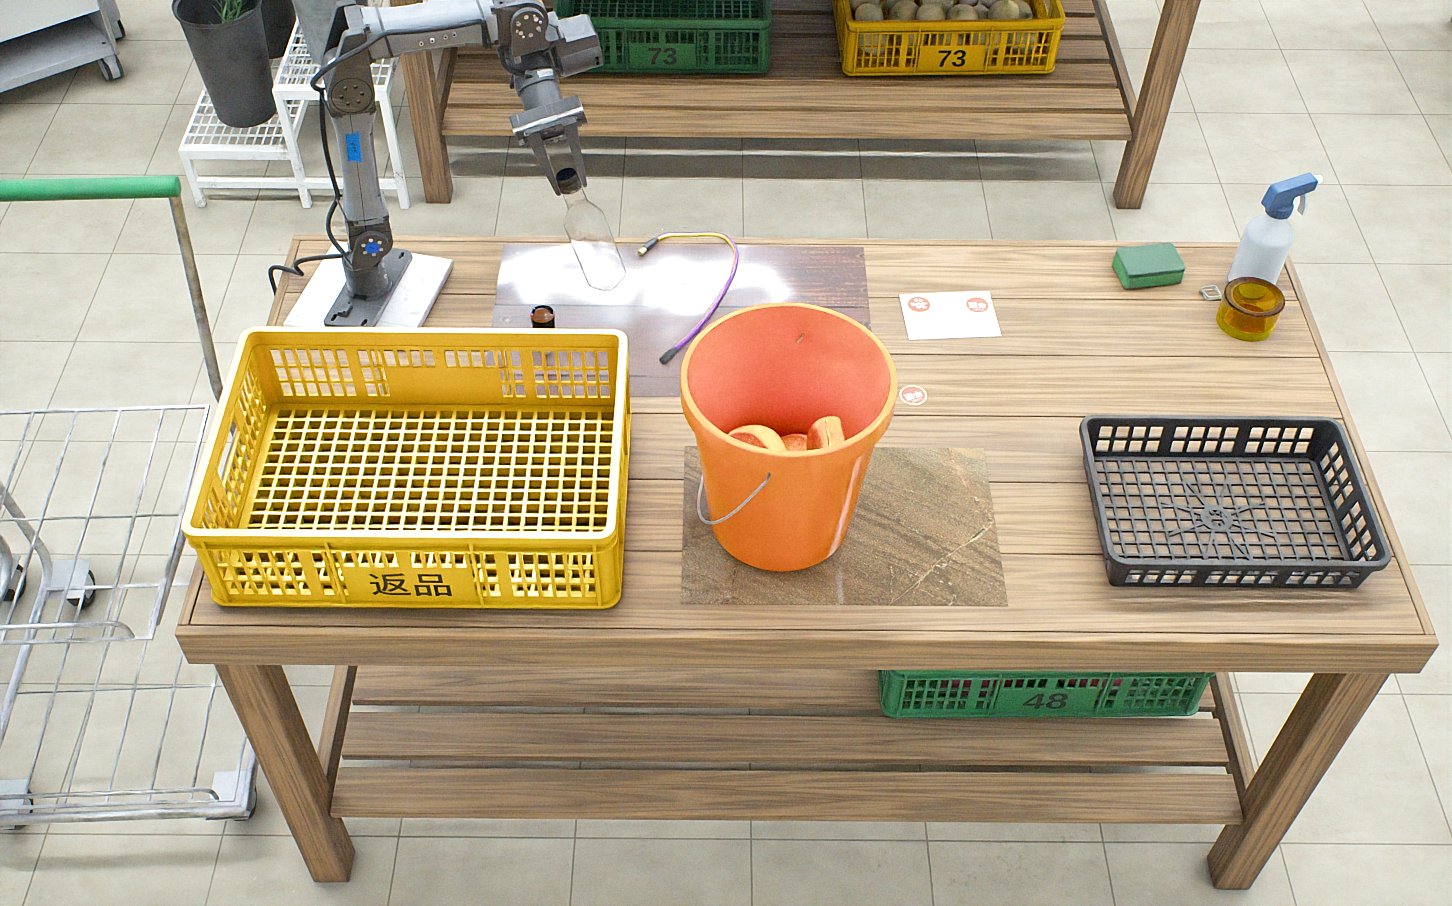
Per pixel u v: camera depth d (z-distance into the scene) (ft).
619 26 11.481
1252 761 8.492
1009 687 7.680
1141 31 13.477
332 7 10.657
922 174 12.069
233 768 8.425
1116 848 8.129
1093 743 7.789
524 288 7.436
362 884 7.964
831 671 8.077
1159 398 6.956
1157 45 10.729
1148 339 7.220
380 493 6.507
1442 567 9.428
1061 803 7.555
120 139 12.319
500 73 11.805
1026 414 6.883
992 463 6.682
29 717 8.639
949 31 11.481
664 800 7.553
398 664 6.200
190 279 7.240
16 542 9.496
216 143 12.290
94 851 8.082
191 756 8.474
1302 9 13.736
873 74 11.754
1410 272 11.305
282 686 6.691
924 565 6.291
